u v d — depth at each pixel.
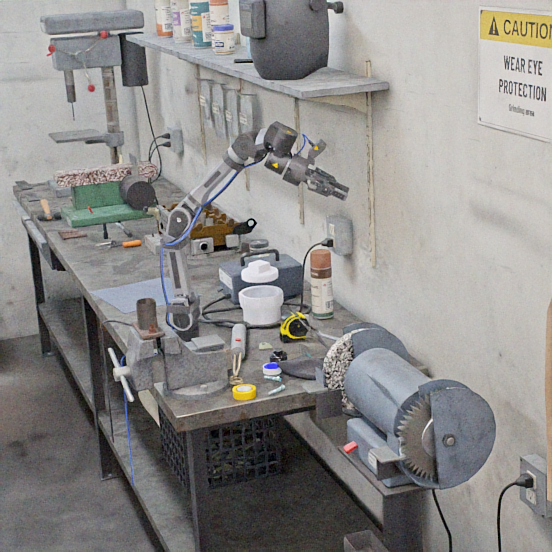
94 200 4.812
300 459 3.876
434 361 2.994
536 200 2.410
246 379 2.998
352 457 2.576
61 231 4.559
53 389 5.303
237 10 4.098
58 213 4.788
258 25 3.047
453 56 2.654
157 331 2.841
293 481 3.728
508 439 2.684
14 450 4.701
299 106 3.652
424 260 2.958
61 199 5.166
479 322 2.728
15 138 5.745
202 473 2.931
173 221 2.984
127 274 3.980
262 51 3.091
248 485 3.718
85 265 4.117
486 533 2.869
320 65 3.090
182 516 3.550
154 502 3.646
